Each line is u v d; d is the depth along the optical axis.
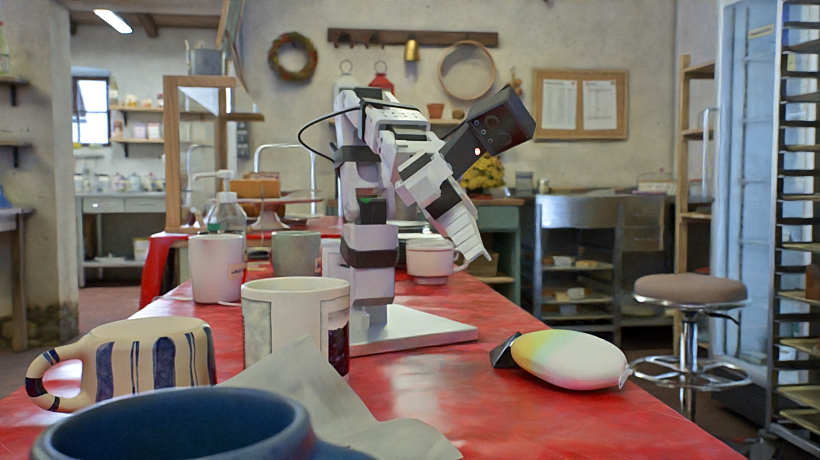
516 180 4.295
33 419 0.513
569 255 4.507
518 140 0.589
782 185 2.111
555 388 0.585
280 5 4.180
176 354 0.507
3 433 0.485
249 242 1.754
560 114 4.424
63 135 4.230
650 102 4.517
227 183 1.256
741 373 2.478
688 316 2.454
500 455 0.441
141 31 6.928
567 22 4.417
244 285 0.539
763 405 2.611
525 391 0.577
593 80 4.441
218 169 2.630
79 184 6.336
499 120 0.581
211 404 0.262
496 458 0.436
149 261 1.713
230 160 7.100
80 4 4.221
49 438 0.212
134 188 6.846
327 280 0.581
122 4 4.240
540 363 0.584
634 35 4.480
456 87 4.347
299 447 0.214
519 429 0.487
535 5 4.384
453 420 0.506
